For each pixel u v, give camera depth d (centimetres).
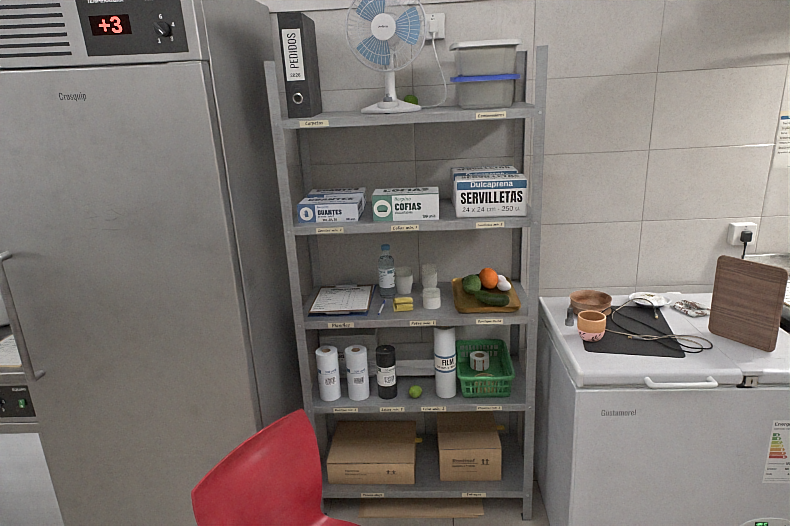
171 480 181.8
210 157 147.3
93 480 183.2
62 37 140.1
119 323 164.4
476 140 216.0
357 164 221.3
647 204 220.8
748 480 177.0
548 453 215.3
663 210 221.2
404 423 249.4
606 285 232.3
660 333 189.5
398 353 236.6
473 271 233.3
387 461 225.4
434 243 230.2
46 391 173.1
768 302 171.1
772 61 202.4
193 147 146.7
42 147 148.7
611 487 180.5
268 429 154.5
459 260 232.0
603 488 180.8
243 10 174.3
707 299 215.5
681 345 180.7
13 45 141.2
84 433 177.5
